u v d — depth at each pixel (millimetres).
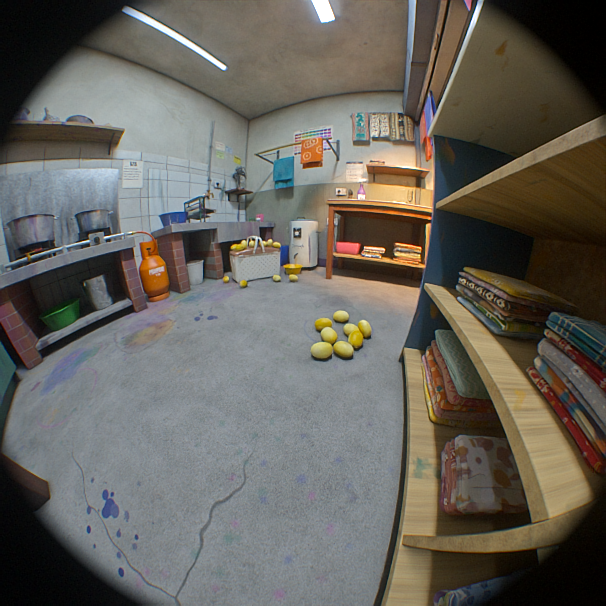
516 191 109
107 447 161
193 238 1597
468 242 374
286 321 913
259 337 765
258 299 1187
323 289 1416
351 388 507
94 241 496
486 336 192
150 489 136
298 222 1784
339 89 1142
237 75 798
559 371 54
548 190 61
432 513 109
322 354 619
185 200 1459
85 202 511
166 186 1182
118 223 858
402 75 715
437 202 374
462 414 250
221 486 205
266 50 531
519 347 151
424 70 422
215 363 579
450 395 260
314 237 1898
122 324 724
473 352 171
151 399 361
